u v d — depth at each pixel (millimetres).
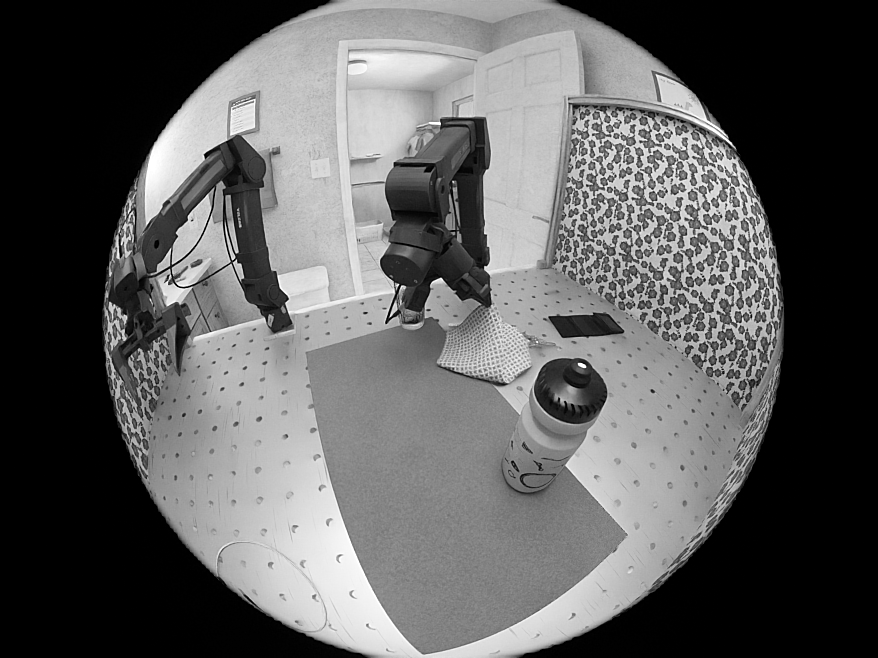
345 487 294
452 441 362
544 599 168
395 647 110
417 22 903
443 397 431
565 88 807
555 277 848
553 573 197
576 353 528
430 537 248
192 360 467
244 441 329
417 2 691
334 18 663
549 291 761
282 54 726
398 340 554
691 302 467
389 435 368
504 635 129
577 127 613
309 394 427
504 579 199
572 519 253
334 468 316
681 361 490
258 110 905
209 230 1142
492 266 1830
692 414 360
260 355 503
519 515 268
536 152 1144
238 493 255
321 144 1221
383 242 3861
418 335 570
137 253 173
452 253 380
